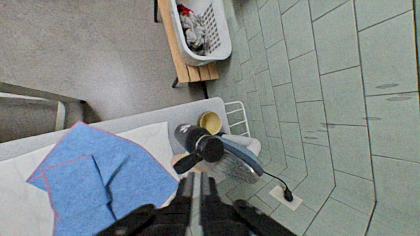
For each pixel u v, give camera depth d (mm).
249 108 824
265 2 553
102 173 323
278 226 60
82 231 303
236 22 730
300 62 492
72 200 287
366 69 352
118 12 1052
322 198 455
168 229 50
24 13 802
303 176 581
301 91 517
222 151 222
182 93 1307
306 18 441
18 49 786
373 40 330
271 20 550
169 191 408
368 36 335
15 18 784
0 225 248
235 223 66
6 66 761
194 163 208
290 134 610
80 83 923
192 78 905
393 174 358
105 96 992
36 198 272
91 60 957
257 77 698
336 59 401
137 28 1118
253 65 701
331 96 435
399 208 364
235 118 995
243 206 70
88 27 954
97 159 322
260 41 624
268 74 632
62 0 889
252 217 64
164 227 51
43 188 271
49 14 856
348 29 363
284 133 638
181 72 865
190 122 454
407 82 302
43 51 837
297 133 577
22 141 266
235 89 901
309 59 464
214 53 893
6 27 766
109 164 331
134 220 59
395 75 314
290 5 473
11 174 256
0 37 754
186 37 782
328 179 511
